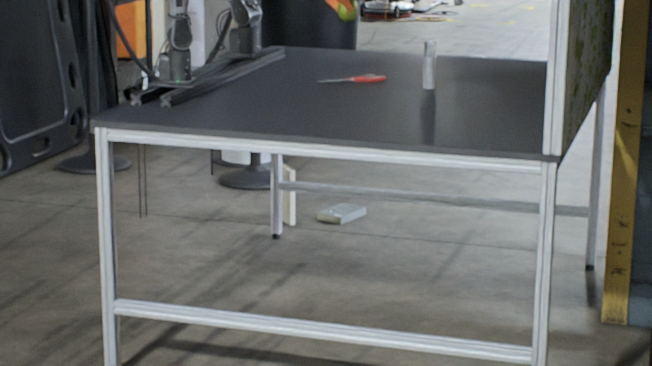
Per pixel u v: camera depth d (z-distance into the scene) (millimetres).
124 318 3746
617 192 3624
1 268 4190
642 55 3510
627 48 3517
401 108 3317
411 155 2921
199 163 5640
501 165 2870
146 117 3177
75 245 4442
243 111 3262
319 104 3362
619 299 3699
